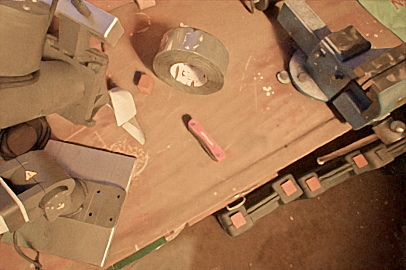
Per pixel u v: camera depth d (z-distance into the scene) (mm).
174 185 444
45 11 178
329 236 1207
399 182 1311
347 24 595
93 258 389
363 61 402
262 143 476
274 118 497
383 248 1188
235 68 543
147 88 487
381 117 431
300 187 1040
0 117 187
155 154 466
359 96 441
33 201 286
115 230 415
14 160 300
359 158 1051
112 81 528
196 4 617
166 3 618
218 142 477
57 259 398
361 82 378
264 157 466
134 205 431
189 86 488
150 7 612
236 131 486
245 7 614
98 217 403
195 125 463
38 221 409
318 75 490
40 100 217
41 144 472
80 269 393
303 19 495
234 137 481
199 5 616
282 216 1241
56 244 396
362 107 437
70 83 250
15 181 295
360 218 1240
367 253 1179
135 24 590
